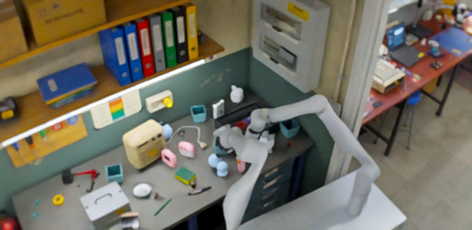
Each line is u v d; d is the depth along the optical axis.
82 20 1.594
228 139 1.792
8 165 1.991
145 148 2.213
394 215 2.069
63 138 2.129
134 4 1.805
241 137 1.635
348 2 1.826
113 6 1.794
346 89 2.078
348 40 1.909
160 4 1.800
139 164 2.244
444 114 4.032
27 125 1.685
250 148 1.532
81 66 1.901
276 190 2.668
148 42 1.858
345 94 2.099
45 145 2.074
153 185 2.215
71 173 2.200
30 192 2.135
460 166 3.461
